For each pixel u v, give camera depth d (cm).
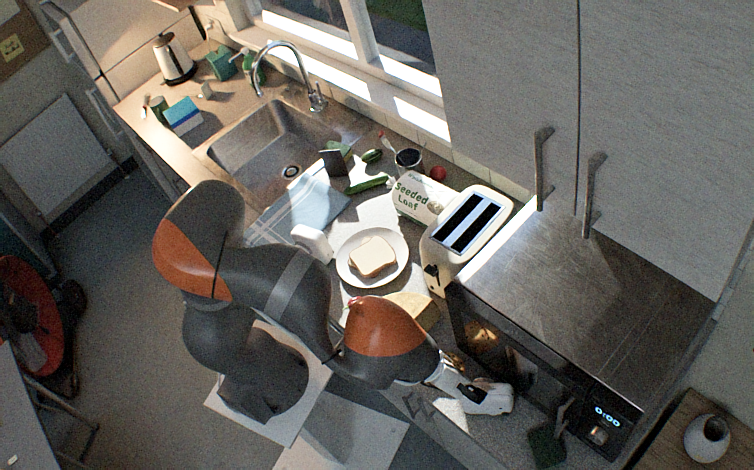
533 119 84.2
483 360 131.2
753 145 54.0
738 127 54.4
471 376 135.7
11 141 300.1
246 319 136.8
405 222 171.4
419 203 160.0
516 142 91.5
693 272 76.0
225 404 157.1
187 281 97.5
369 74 199.5
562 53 70.0
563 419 116.1
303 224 179.8
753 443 134.6
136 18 249.4
